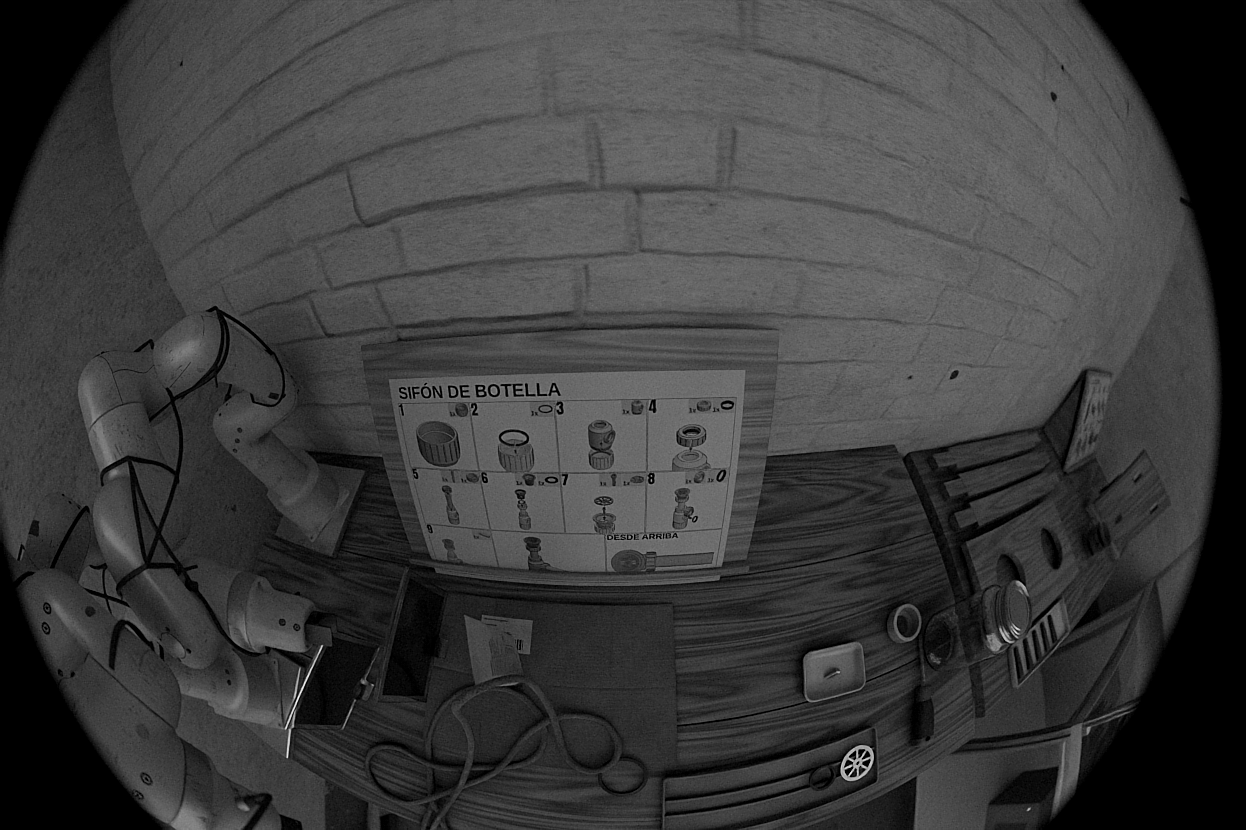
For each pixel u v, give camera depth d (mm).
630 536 434
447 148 252
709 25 173
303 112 195
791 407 501
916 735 196
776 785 221
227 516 430
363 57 172
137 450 113
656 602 437
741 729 294
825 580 425
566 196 297
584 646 393
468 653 381
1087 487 359
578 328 410
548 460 411
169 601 89
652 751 285
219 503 415
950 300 339
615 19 176
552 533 437
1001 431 577
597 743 296
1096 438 391
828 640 359
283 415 384
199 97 116
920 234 282
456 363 386
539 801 235
